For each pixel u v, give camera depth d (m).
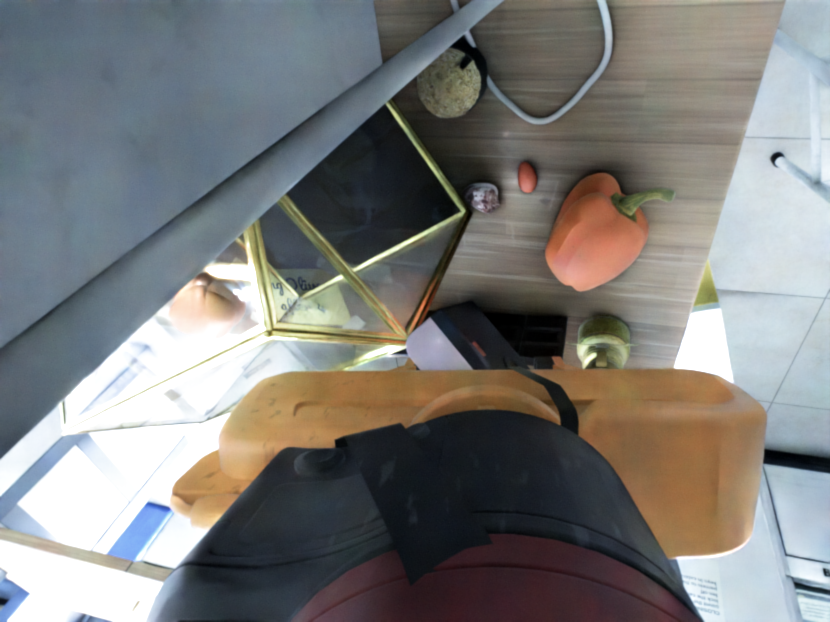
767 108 1.140
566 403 0.157
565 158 0.411
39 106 0.064
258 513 0.102
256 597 0.084
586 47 0.357
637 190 0.414
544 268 0.484
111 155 0.075
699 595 1.372
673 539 0.162
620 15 0.340
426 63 0.093
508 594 0.064
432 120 0.417
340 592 0.075
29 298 0.066
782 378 1.613
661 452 0.156
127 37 0.075
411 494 0.088
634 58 0.354
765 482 1.664
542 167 0.421
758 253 1.364
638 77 0.361
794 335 1.501
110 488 2.213
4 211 0.062
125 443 2.265
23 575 1.886
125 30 0.075
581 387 0.201
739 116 0.362
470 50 0.369
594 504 0.092
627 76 0.363
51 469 1.945
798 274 1.376
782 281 1.400
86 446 2.071
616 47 0.353
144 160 0.081
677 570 0.616
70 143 0.069
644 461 0.156
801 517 1.565
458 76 0.354
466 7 0.120
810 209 1.259
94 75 0.071
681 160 0.391
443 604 0.063
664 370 0.218
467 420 0.121
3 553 1.726
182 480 0.163
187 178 0.090
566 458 0.108
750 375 1.635
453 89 0.356
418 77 0.366
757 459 0.160
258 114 0.107
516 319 0.518
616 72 0.363
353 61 0.145
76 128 0.069
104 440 2.159
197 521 0.147
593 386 0.202
